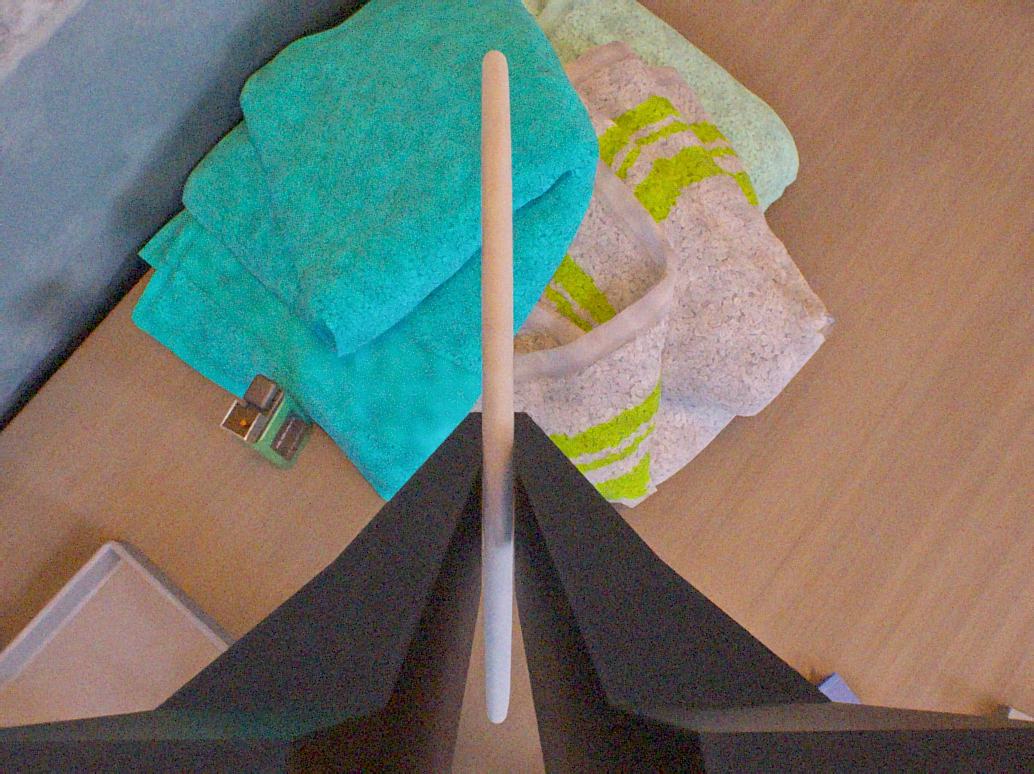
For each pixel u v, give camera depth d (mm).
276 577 418
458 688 107
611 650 79
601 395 380
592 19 443
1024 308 459
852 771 50
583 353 378
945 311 457
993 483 440
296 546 421
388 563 90
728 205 390
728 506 433
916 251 462
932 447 443
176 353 433
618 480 402
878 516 435
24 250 380
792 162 444
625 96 404
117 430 429
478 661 414
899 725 55
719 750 51
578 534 96
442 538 95
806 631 423
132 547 409
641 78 406
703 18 484
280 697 73
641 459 399
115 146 387
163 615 410
